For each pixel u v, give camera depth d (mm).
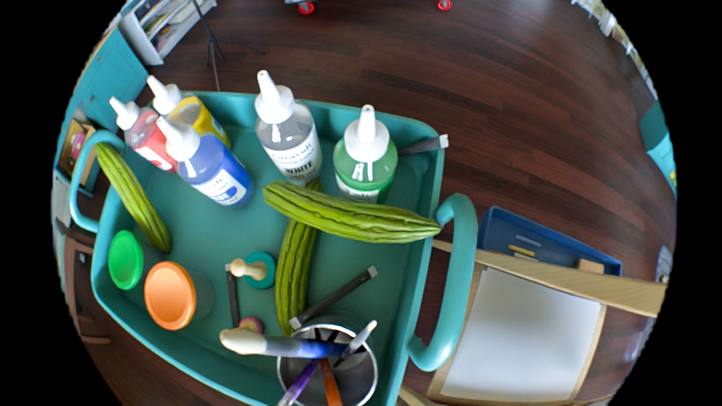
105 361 736
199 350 239
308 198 246
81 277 886
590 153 1178
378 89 1233
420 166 324
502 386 466
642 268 964
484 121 1196
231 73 1276
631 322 863
